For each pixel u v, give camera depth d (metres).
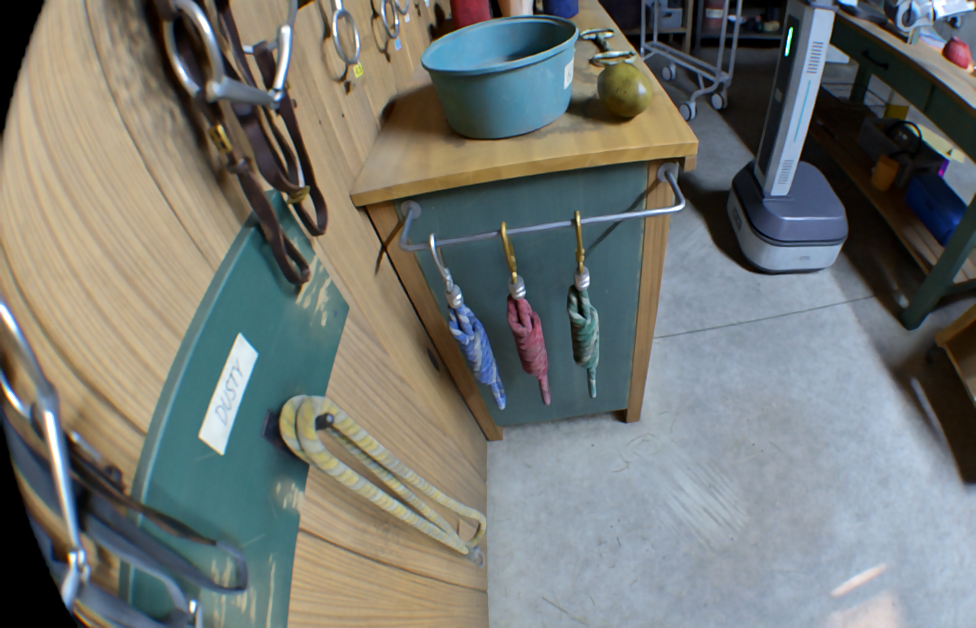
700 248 1.576
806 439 1.033
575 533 0.956
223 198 0.265
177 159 0.210
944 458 0.884
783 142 1.179
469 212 0.567
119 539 0.087
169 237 0.203
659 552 0.902
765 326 1.306
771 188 1.308
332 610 0.309
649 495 1.001
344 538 0.370
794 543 0.857
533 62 0.467
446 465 0.757
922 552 0.734
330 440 0.388
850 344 1.212
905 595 0.677
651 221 0.614
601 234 0.623
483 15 0.870
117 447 0.132
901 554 0.754
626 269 0.684
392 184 0.498
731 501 0.960
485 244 0.613
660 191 0.575
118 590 0.089
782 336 1.271
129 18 0.135
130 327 0.161
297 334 0.333
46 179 0.084
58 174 0.095
